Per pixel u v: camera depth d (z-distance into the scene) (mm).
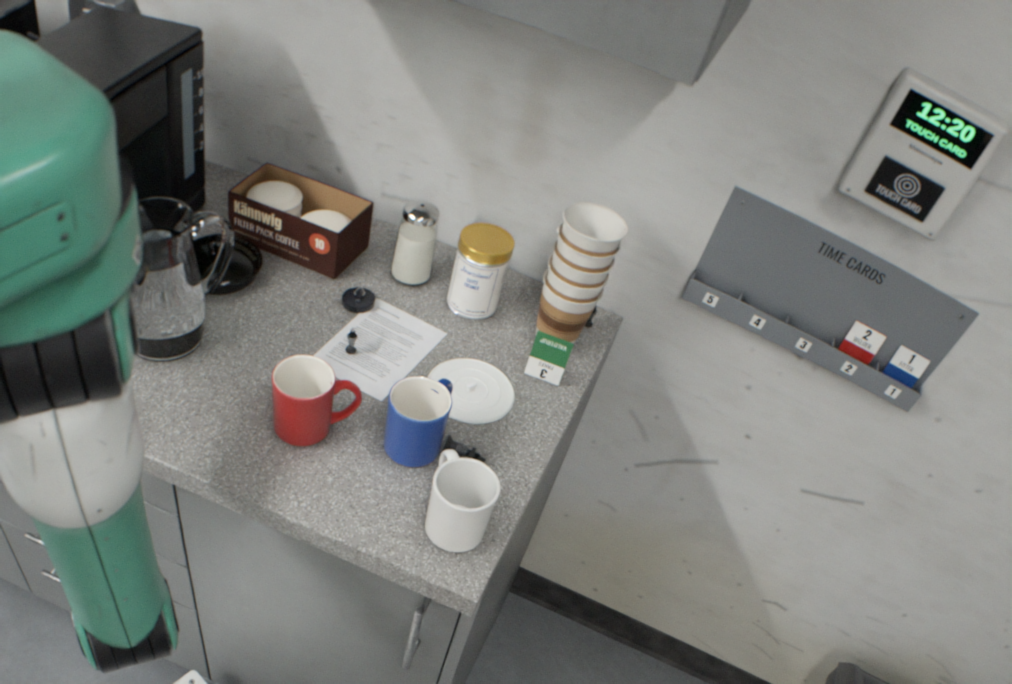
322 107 1237
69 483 580
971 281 1099
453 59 1103
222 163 1390
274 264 1272
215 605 1463
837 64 922
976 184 977
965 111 871
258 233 1255
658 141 1115
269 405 1150
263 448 1118
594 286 1181
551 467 1347
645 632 2126
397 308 1277
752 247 1201
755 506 1651
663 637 2116
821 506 1583
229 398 1143
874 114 959
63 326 449
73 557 680
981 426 1293
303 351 1204
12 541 1573
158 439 1092
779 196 1117
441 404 1120
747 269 1236
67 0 1107
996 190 971
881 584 1686
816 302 1236
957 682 1831
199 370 1154
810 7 871
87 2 1104
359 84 1182
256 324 1210
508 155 1217
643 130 1108
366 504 1112
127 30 989
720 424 1518
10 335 435
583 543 1941
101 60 944
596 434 1653
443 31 1067
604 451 1683
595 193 1224
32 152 335
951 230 1049
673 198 1185
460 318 1294
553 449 1215
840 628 1844
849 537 1618
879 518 1548
